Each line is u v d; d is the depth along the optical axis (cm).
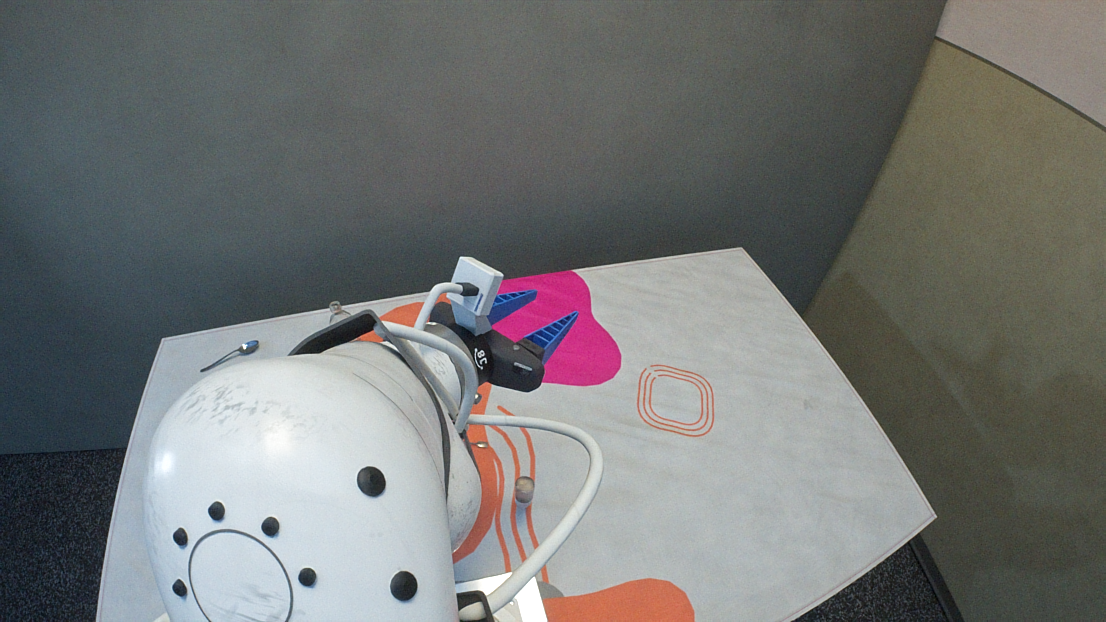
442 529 8.8
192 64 58.0
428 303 29.2
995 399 85.3
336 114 74.6
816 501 57.7
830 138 105.8
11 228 60.1
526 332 81.3
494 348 36.7
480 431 66.6
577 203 104.5
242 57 60.9
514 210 101.7
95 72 50.3
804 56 85.6
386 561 6.9
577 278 92.4
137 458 55.8
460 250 106.1
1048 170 62.2
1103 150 46.7
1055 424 65.5
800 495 58.6
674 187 107.5
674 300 88.9
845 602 103.7
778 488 59.7
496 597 13.4
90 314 84.6
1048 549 61.9
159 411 62.9
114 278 80.9
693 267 96.9
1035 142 64.0
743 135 99.9
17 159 52.0
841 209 129.2
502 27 71.0
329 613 6.0
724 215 118.7
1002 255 80.5
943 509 101.6
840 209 129.1
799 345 81.1
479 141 87.1
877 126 105.6
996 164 77.1
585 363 76.7
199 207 77.9
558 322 44.7
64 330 84.3
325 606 6.0
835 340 153.9
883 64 89.6
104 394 105.5
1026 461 73.5
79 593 85.0
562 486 60.6
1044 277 68.3
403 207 93.6
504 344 37.5
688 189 109.0
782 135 102.1
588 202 105.0
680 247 123.8
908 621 94.5
